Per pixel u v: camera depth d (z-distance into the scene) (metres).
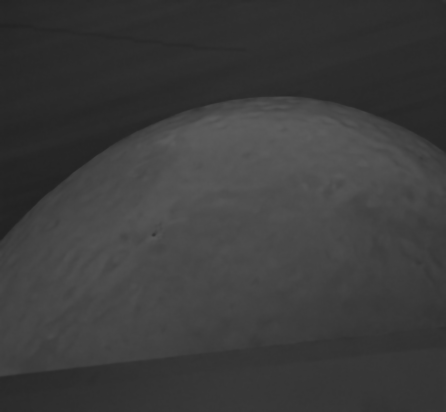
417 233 0.109
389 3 0.160
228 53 0.156
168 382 0.067
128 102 0.154
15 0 0.151
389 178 0.112
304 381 0.065
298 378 0.066
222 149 0.113
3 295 0.111
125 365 0.072
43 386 0.069
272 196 0.108
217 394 0.065
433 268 0.108
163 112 0.155
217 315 0.102
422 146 0.122
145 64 0.154
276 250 0.105
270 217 0.107
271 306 0.102
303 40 0.158
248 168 0.111
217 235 0.106
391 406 0.062
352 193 0.109
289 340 0.101
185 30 0.155
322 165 0.111
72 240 0.111
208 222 0.107
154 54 0.154
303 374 0.066
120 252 0.107
